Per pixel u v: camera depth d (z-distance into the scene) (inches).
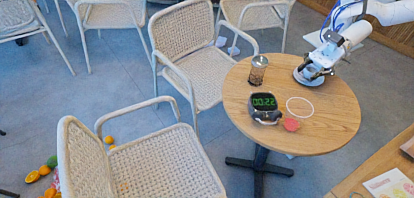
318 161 68.35
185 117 76.60
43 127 72.87
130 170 46.57
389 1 42.15
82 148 39.12
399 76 92.14
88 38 101.58
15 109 76.87
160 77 88.16
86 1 69.18
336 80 47.00
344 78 90.78
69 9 114.98
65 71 88.39
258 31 109.63
